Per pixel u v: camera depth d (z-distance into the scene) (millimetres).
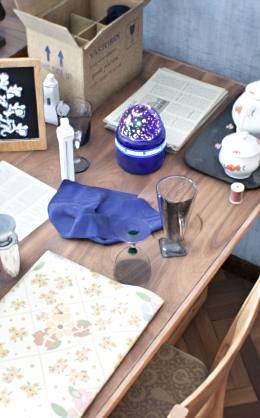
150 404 1694
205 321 2468
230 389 2282
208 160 1868
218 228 1700
